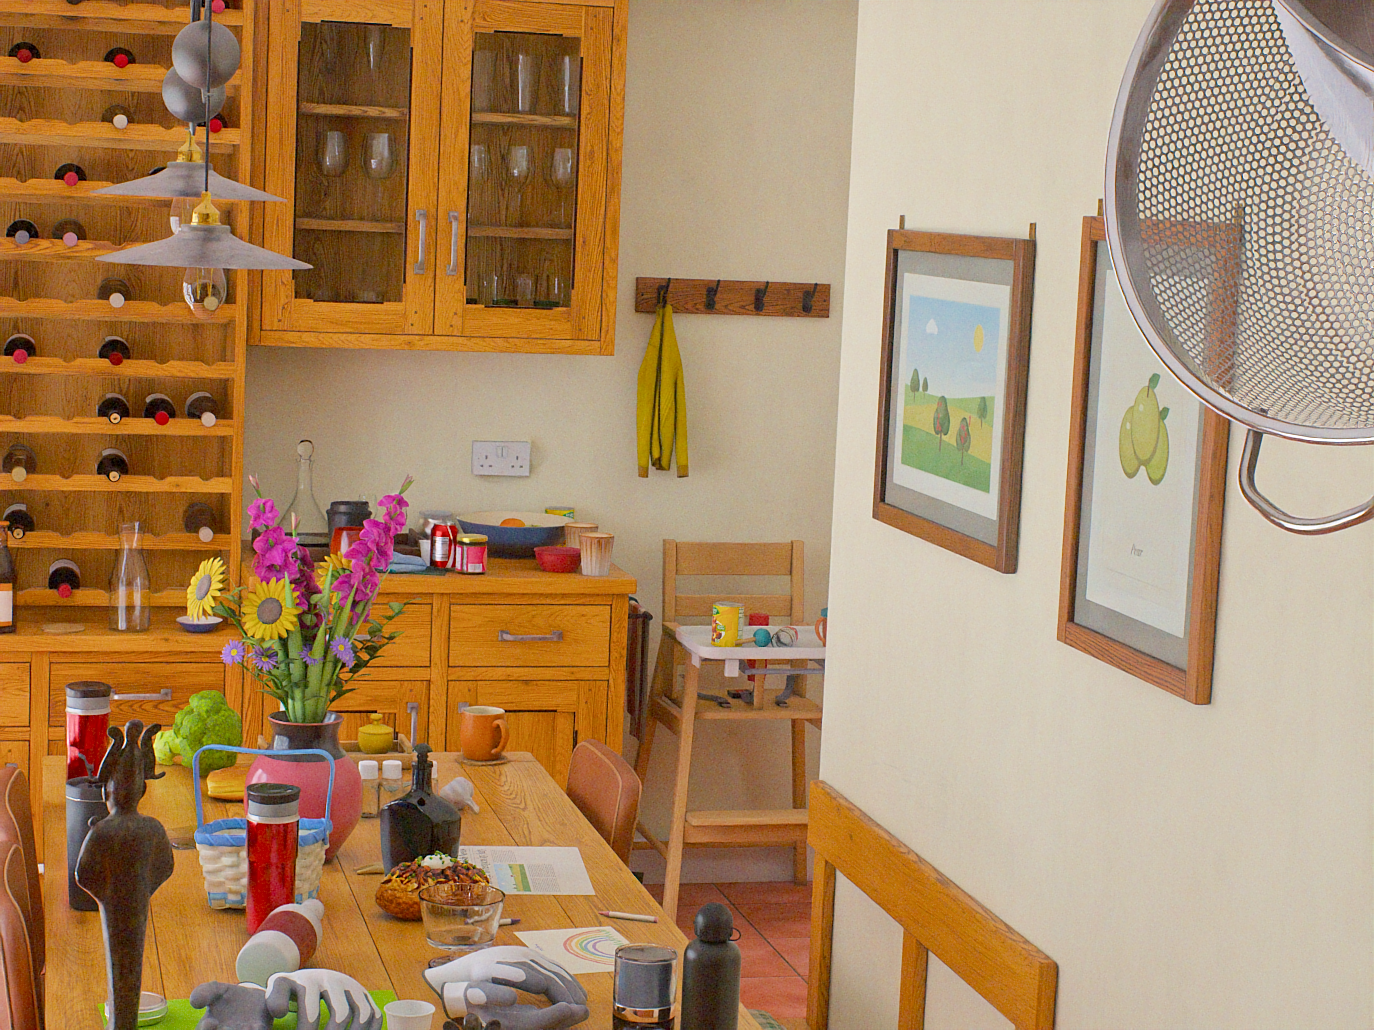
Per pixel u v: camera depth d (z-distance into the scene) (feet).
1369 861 8.587
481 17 20.648
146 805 14.610
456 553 20.433
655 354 22.148
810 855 23.317
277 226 20.477
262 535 13.314
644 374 22.266
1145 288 2.963
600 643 20.617
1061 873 11.136
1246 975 9.439
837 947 14.185
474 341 20.962
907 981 12.843
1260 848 9.346
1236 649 9.553
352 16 20.409
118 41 20.758
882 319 13.582
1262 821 9.334
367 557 13.762
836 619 14.283
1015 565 11.672
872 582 13.683
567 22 20.814
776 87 22.402
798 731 22.712
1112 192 2.994
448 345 20.916
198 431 20.322
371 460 21.982
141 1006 10.838
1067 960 11.059
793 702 21.957
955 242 12.319
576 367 22.298
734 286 22.477
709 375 22.585
